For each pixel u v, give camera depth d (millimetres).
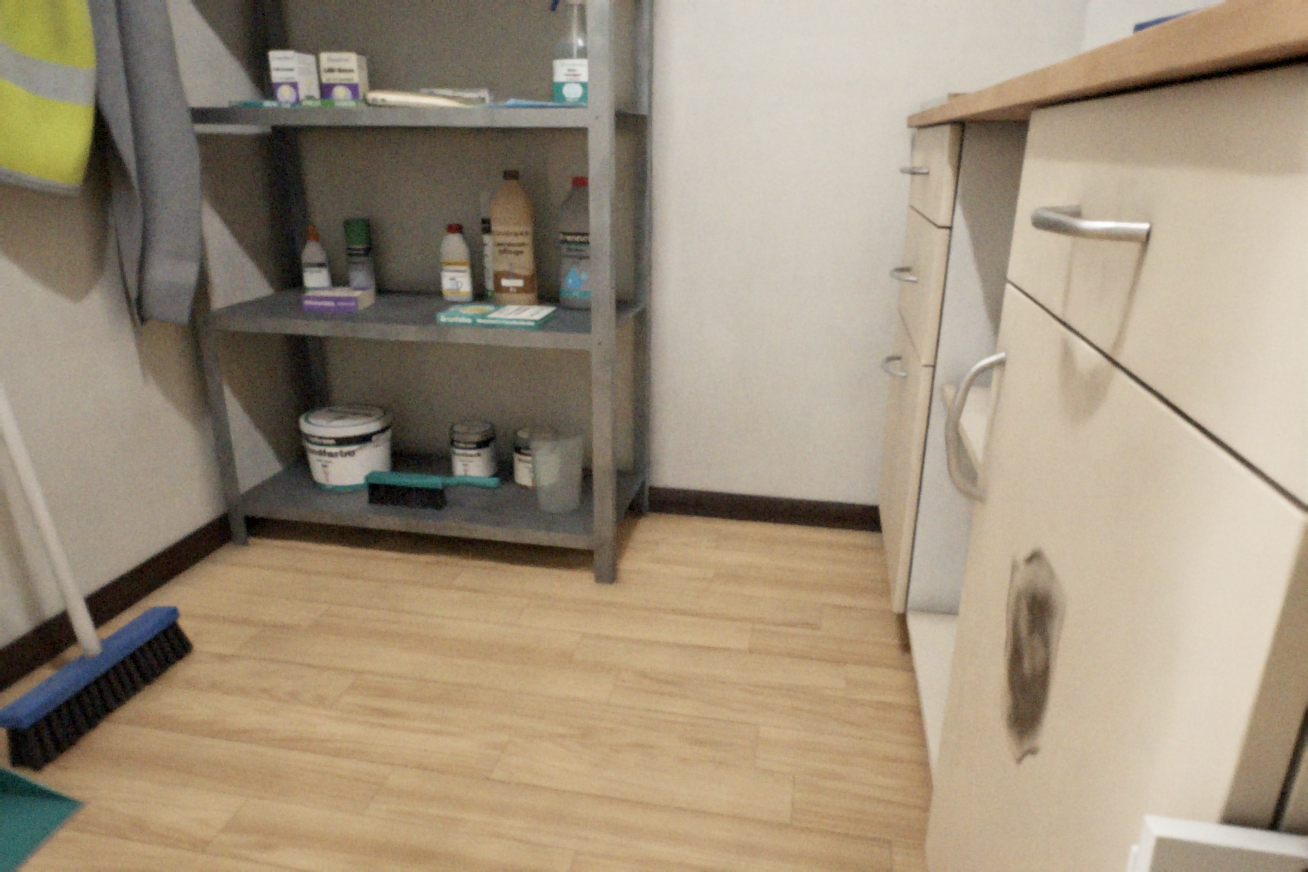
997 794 634
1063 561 517
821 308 1807
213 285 1766
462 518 1739
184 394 1707
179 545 1712
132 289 1478
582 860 1040
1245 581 305
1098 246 494
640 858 1044
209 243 1746
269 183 1920
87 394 1478
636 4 1674
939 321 1241
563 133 1794
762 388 1887
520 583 1690
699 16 1672
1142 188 432
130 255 1453
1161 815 358
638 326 1881
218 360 1701
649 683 1382
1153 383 400
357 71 1708
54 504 1429
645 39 1691
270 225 1934
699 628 1540
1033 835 537
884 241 1740
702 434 1949
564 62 1598
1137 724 390
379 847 1056
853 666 1432
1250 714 297
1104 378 468
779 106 1697
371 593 1647
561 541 1685
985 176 1158
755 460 1945
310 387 2078
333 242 1973
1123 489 428
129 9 1359
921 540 1342
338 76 1718
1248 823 310
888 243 1739
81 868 1022
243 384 1882
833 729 1278
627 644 1488
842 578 1722
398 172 1890
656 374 1925
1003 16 1574
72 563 1473
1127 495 422
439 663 1429
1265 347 303
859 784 1168
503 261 1755
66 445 1444
